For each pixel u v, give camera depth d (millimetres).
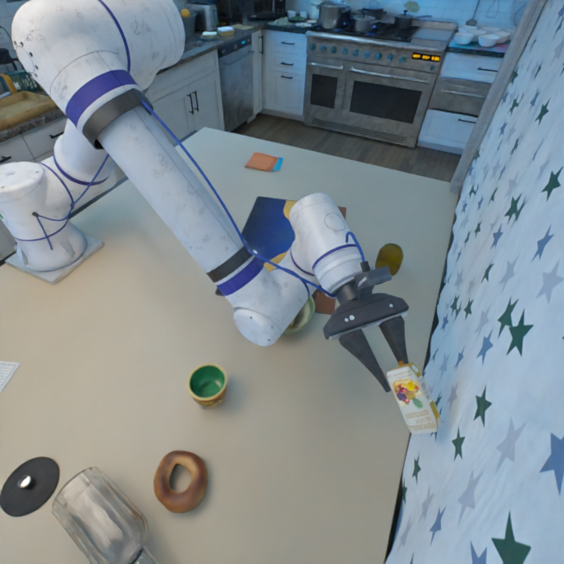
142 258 1182
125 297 1062
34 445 767
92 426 796
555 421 298
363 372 895
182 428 794
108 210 1369
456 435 518
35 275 1106
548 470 278
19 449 762
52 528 666
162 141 603
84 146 894
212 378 859
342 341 601
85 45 540
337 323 598
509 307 469
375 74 3178
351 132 3756
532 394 358
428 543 465
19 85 2015
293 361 916
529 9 1066
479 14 3162
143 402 836
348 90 3440
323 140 3704
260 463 745
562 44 724
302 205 692
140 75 678
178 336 967
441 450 561
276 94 3854
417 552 492
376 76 3252
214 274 653
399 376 552
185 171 618
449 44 2928
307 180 1532
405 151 3550
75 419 806
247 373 891
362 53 3173
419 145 3630
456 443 513
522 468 315
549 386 333
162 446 767
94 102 547
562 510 250
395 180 1539
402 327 615
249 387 865
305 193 1461
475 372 514
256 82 3710
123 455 754
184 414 817
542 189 507
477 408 472
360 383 874
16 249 1119
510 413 390
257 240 1247
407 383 542
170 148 612
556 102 615
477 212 986
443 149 3551
